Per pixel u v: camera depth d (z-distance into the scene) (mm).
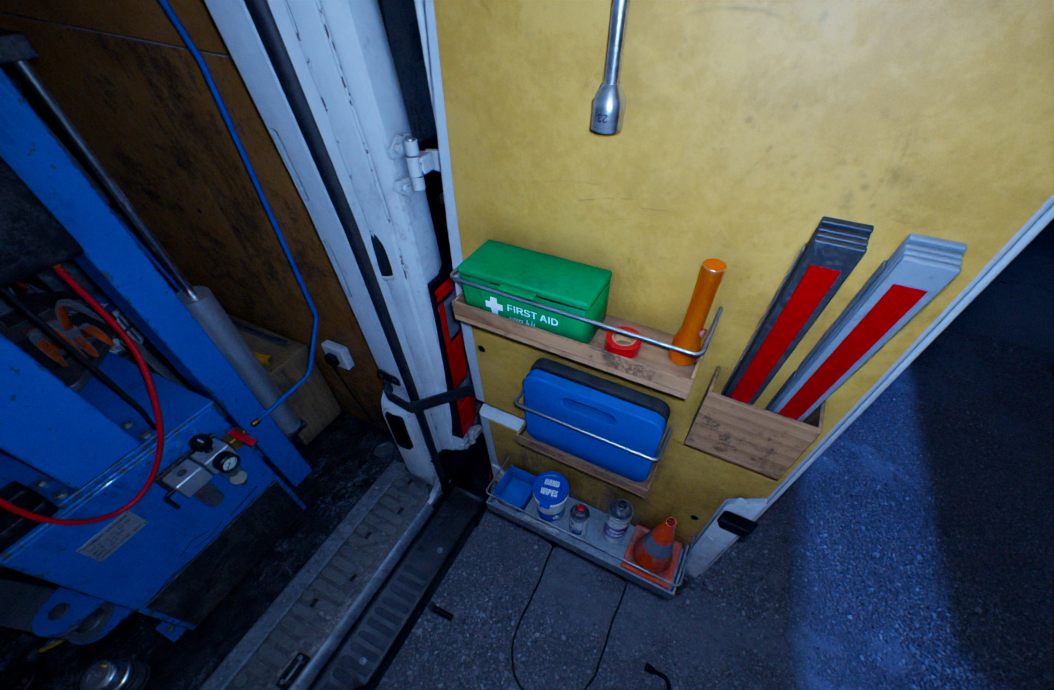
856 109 378
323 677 1212
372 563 1342
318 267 1095
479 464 1509
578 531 1124
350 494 1490
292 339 1461
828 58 364
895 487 2243
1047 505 2215
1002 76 327
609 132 424
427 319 976
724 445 684
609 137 492
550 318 609
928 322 474
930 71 342
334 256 886
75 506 810
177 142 984
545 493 1112
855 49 353
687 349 581
